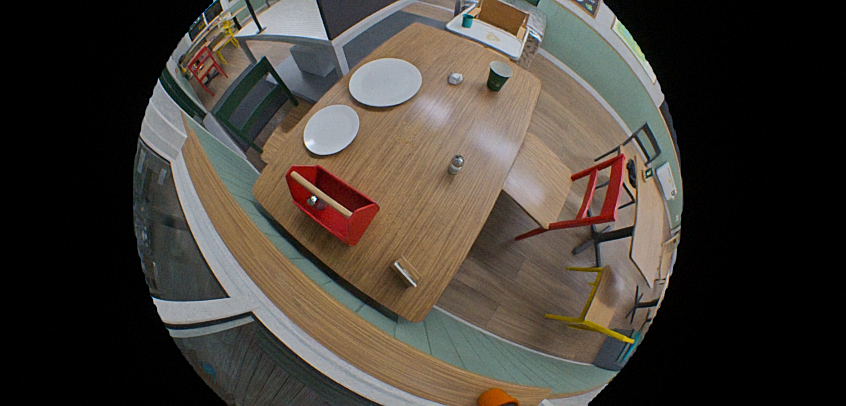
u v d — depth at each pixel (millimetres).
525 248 1293
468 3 1183
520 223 1338
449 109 692
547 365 692
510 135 668
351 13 596
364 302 582
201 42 1706
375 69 738
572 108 1627
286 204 610
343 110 681
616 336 386
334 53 727
